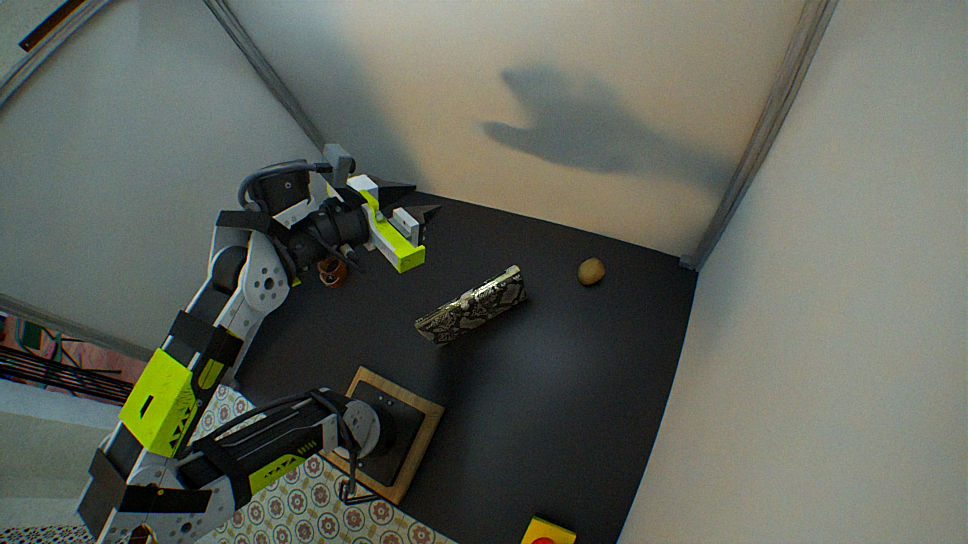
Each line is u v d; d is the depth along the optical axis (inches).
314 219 14.64
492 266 28.05
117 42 14.15
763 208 12.75
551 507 19.94
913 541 2.50
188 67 18.64
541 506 20.10
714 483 9.38
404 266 15.31
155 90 17.28
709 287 19.48
